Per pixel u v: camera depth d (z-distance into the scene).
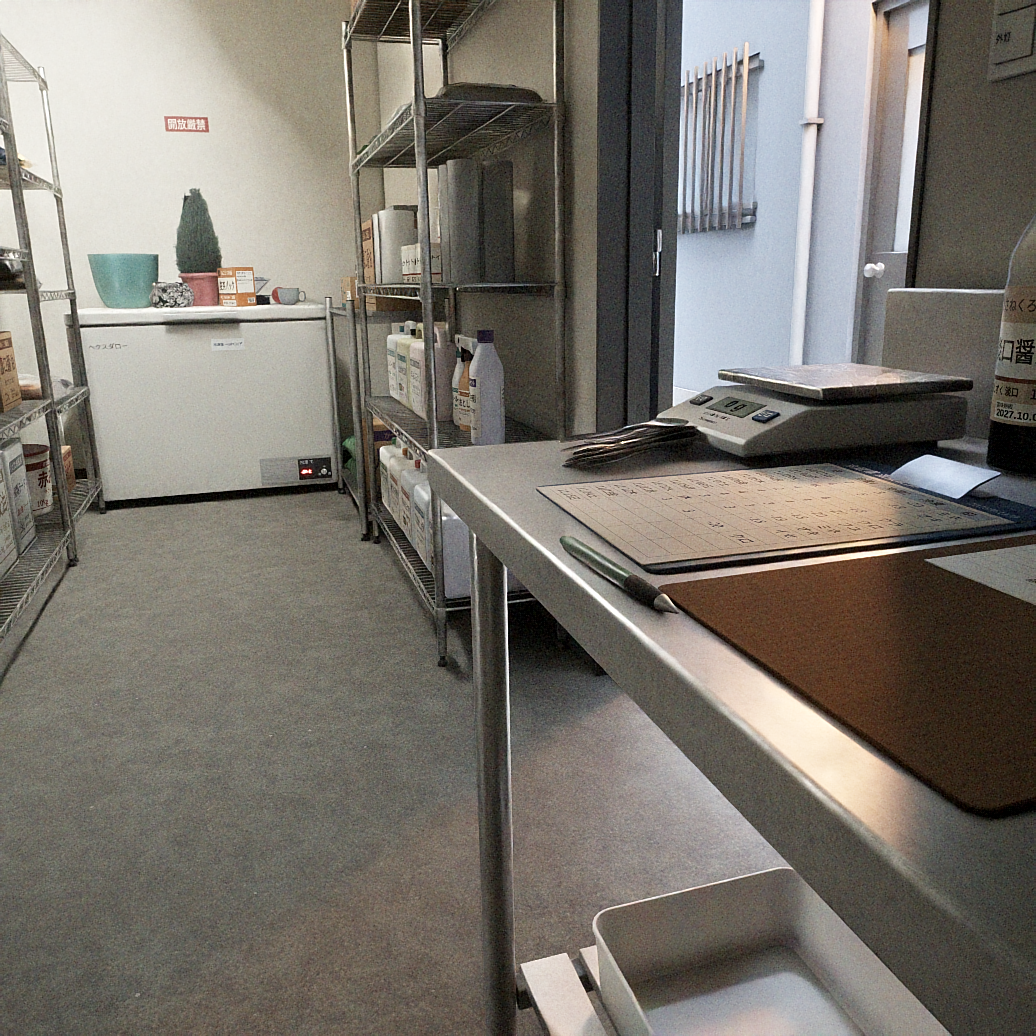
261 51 4.246
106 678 2.241
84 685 2.203
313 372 4.032
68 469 3.560
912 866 0.256
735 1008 0.984
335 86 4.382
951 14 0.958
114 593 2.861
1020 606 0.445
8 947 1.327
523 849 1.542
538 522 0.625
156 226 4.295
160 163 4.234
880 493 0.675
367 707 2.067
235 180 4.350
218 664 2.314
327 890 1.445
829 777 0.302
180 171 4.268
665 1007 0.987
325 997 1.227
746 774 0.339
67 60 4.018
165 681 2.219
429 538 2.473
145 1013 1.203
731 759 0.349
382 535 3.465
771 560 0.533
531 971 1.046
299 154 4.409
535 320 2.420
